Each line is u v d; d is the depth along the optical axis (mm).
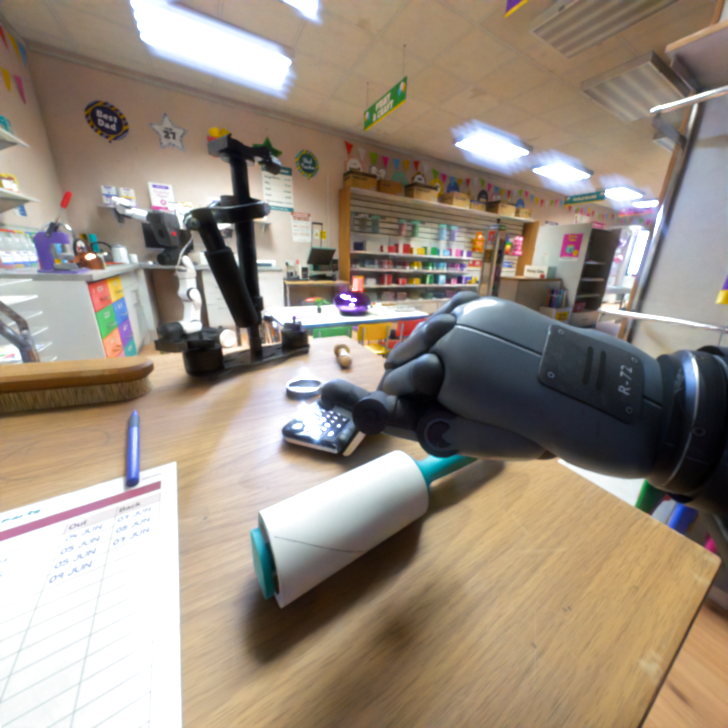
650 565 187
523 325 130
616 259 9595
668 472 107
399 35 2493
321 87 3314
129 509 208
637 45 2483
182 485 233
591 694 129
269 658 136
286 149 4096
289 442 292
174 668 130
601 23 2187
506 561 185
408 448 292
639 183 6397
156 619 147
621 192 6919
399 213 5278
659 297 1409
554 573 179
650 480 120
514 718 121
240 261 446
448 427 130
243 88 3406
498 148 4631
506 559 186
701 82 1170
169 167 3513
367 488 179
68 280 1762
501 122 3937
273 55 2704
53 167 3001
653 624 155
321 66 2947
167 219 2721
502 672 135
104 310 2042
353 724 118
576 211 8164
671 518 974
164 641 139
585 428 111
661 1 1987
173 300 3900
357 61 2847
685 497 123
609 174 5885
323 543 152
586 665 138
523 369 119
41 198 2682
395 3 2184
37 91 2859
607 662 140
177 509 211
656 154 4772
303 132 4147
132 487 228
